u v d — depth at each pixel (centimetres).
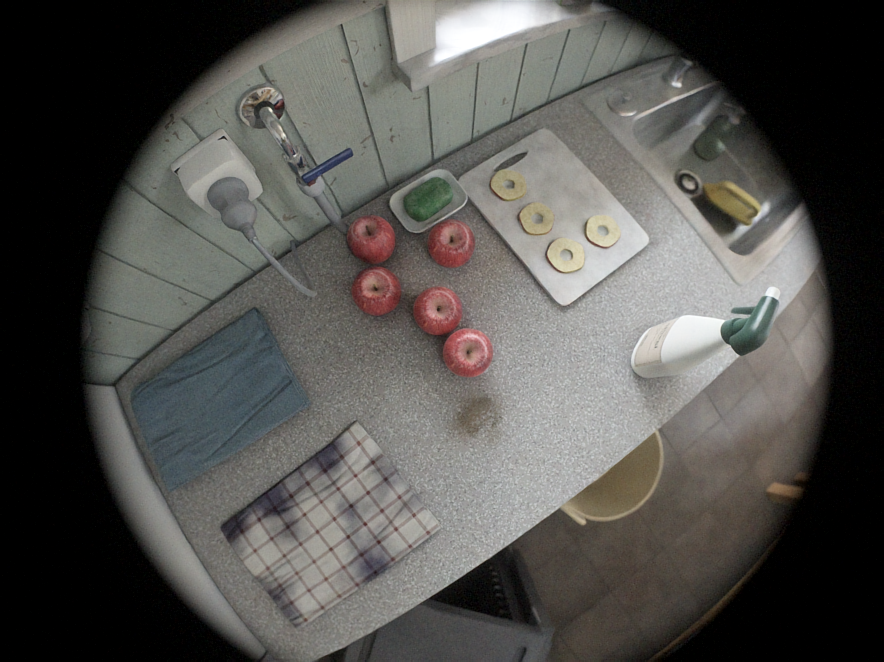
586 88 61.9
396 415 51.5
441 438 51.0
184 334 52.9
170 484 46.0
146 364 52.0
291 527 48.0
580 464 50.6
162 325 51.0
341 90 36.4
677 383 52.8
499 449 50.9
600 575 130.1
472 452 50.7
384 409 51.6
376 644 72.1
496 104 54.9
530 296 54.7
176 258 41.9
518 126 60.0
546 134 58.8
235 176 32.3
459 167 58.3
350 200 55.7
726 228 76.1
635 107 60.4
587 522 133.5
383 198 57.1
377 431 51.0
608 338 53.8
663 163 78.6
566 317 54.2
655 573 130.0
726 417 140.9
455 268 55.3
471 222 56.6
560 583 129.4
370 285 48.1
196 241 42.0
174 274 44.0
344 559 47.3
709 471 137.1
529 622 82.7
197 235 41.3
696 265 56.1
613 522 133.5
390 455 50.5
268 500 48.6
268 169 40.0
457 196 56.5
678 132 80.3
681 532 132.8
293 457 50.2
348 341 53.1
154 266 40.2
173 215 36.5
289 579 46.4
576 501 120.4
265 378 49.9
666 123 71.3
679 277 55.7
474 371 46.4
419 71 35.6
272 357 50.4
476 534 48.9
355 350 52.9
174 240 39.2
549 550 131.6
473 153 58.8
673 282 55.5
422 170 60.2
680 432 139.7
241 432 48.5
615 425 51.6
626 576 129.8
